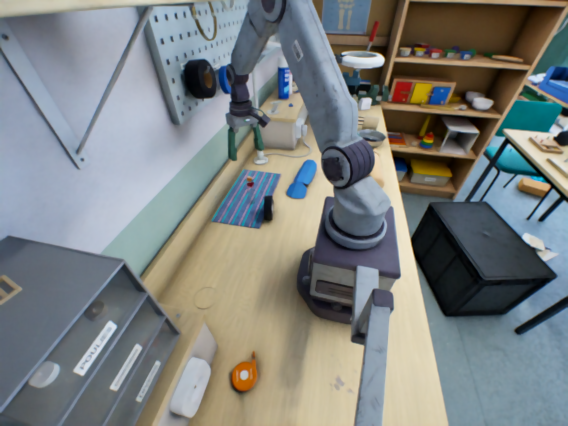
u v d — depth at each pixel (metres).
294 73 0.426
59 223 0.379
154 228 0.602
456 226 1.434
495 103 1.826
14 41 0.289
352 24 1.827
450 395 1.173
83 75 0.381
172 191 0.652
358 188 0.429
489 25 1.669
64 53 0.349
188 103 0.628
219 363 0.519
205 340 0.470
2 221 0.308
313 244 0.763
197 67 0.570
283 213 0.869
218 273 0.685
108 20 0.406
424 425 0.442
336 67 0.393
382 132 1.367
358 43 1.886
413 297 0.631
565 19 3.654
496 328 1.409
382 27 1.803
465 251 1.295
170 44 0.531
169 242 0.650
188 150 0.697
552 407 1.131
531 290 1.273
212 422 0.446
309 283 0.549
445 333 1.391
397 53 1.759
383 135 1.253
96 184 0.432
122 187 0.489
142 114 0.512
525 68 1.527
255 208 0.882
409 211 2.165
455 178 2.268
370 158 0.425
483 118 1.955
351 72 2.046
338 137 0.408
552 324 1.423
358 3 1.738
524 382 1.208
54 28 0.331
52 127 0.346
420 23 1.742
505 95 1.724
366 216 0.424
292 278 0.673
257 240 0.775
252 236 0.788
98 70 0.403
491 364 1.271
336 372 0.507
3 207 0.307
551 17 1.398
